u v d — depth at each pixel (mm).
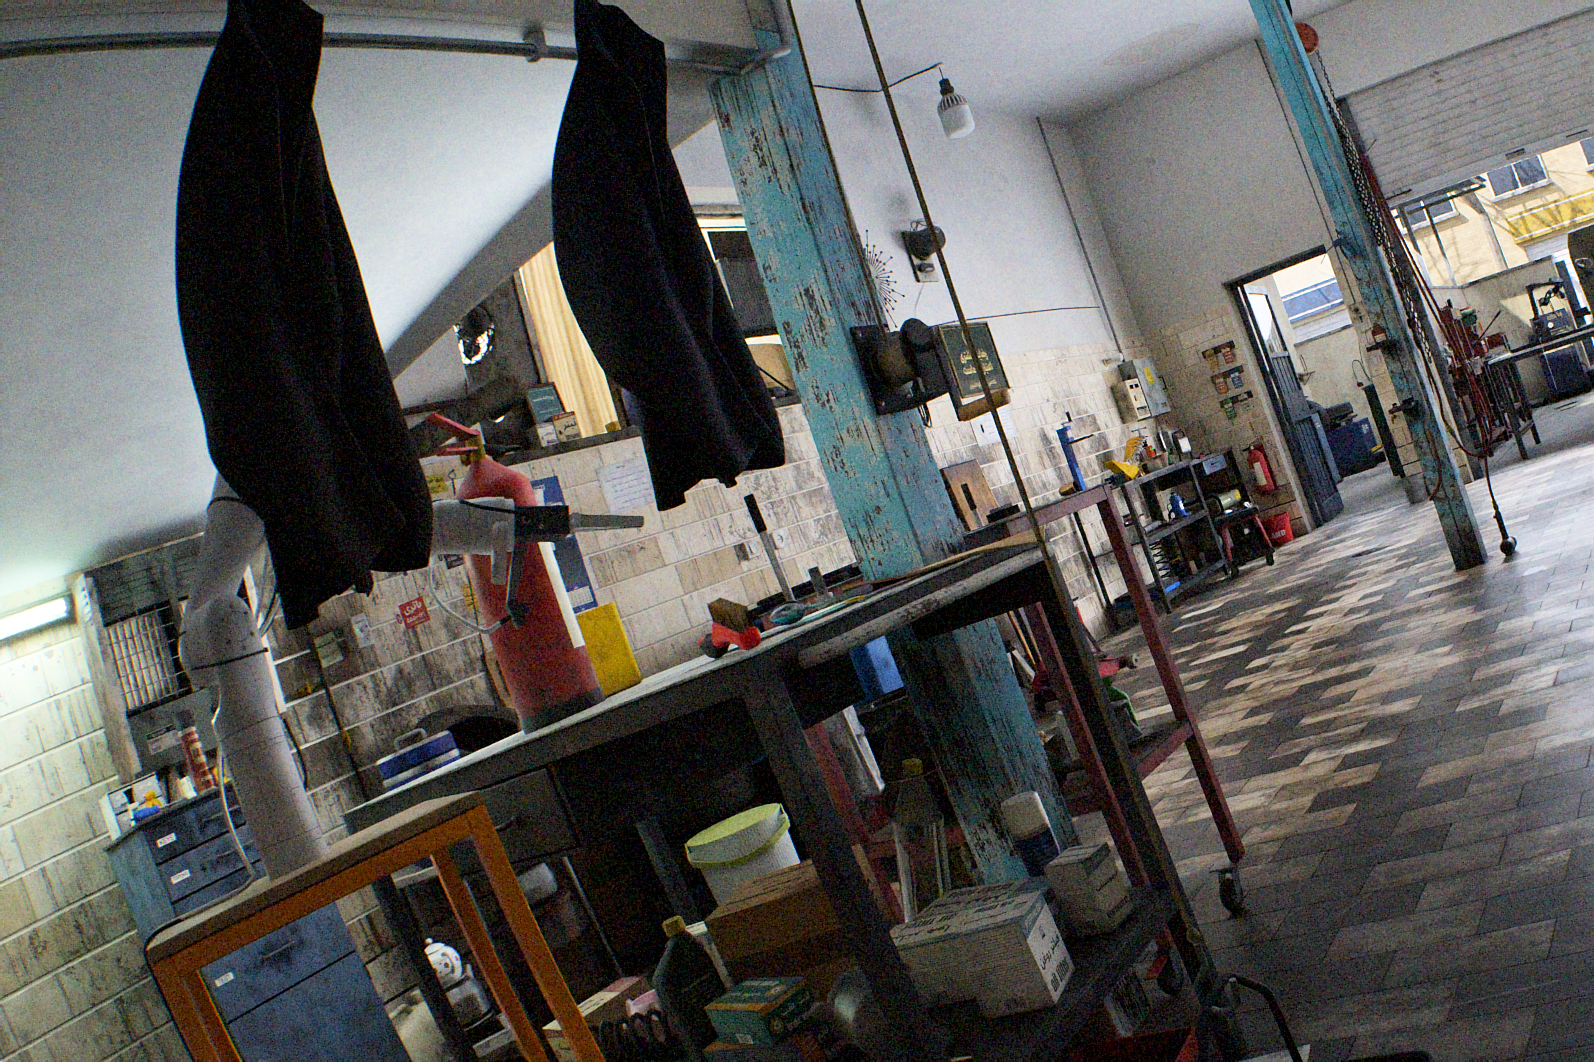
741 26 1885
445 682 3684
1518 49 8673
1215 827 3317
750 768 4124
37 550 2004
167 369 1714
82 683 2314
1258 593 7569
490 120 1652
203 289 847
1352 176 5624
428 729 3363
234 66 867
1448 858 2540
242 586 2780
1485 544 6361
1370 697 4114
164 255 1340
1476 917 2214
